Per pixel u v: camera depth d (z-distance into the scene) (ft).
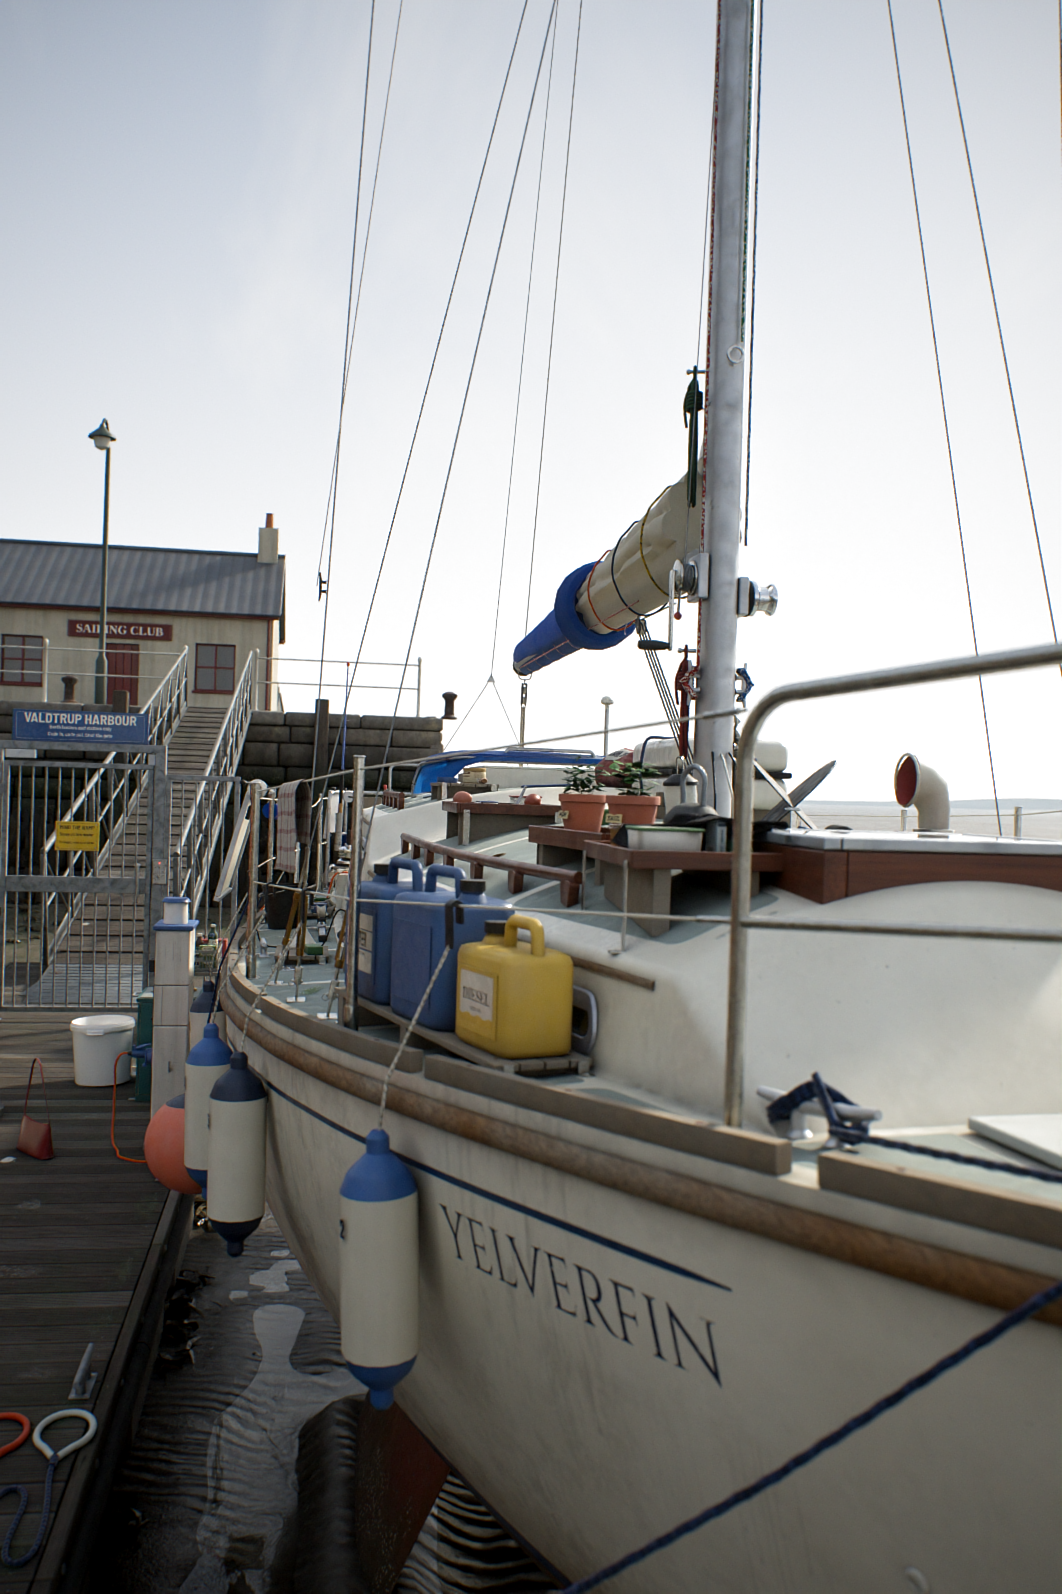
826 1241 5.108
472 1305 7.760
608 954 8.064
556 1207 6.736
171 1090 21.813
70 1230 17.708
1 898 32.658
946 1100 6.370
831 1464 5.365
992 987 6.957
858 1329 5.114
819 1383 5.329
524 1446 7.789
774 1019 6.794
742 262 12.358
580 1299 6.679
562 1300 6.831
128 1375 13.921
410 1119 8.099
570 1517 7.629
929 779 10.696
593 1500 7.219
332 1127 9.314
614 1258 6.358
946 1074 6.496
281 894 19.733
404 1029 8.977
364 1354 7.813
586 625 17.809
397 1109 8.084
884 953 7.097
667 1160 5.967
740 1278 5.620
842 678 5.381
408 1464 15.099
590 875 10.235
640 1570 7.072
